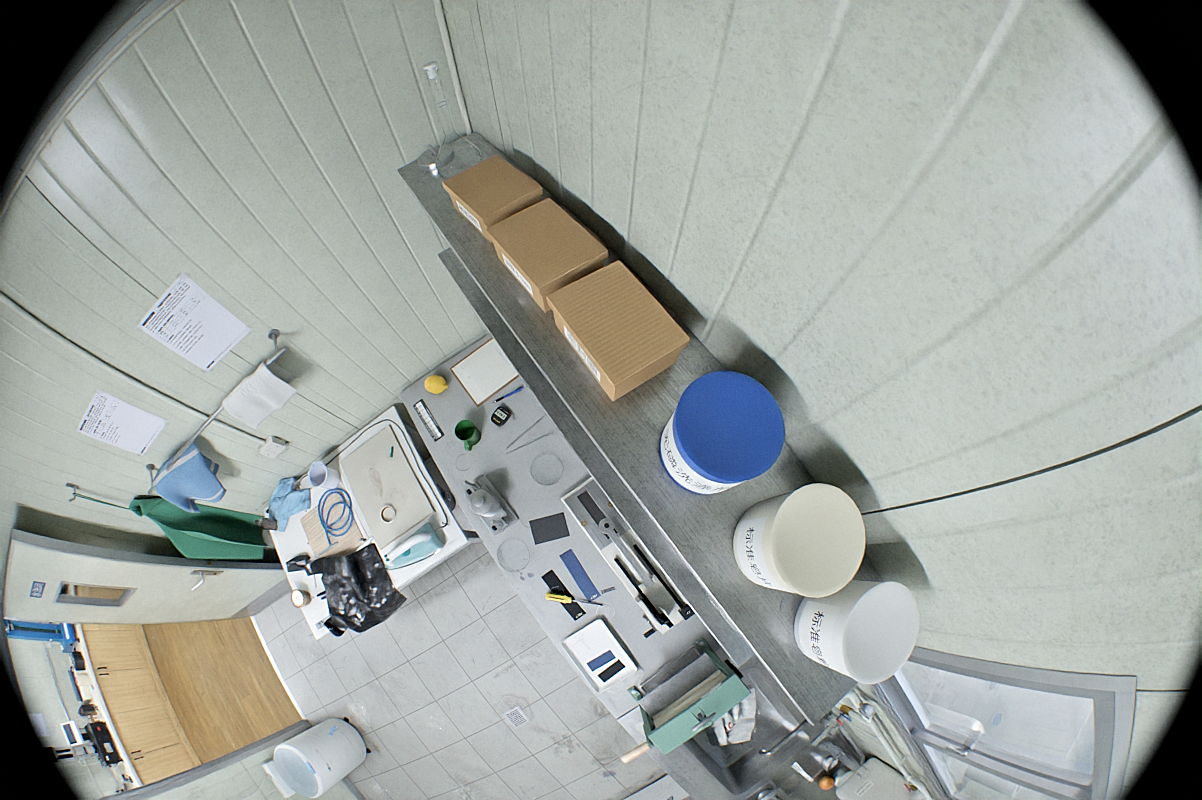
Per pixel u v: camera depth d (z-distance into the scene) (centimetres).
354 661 184.2
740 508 48.2
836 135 19.6
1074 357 11.7
